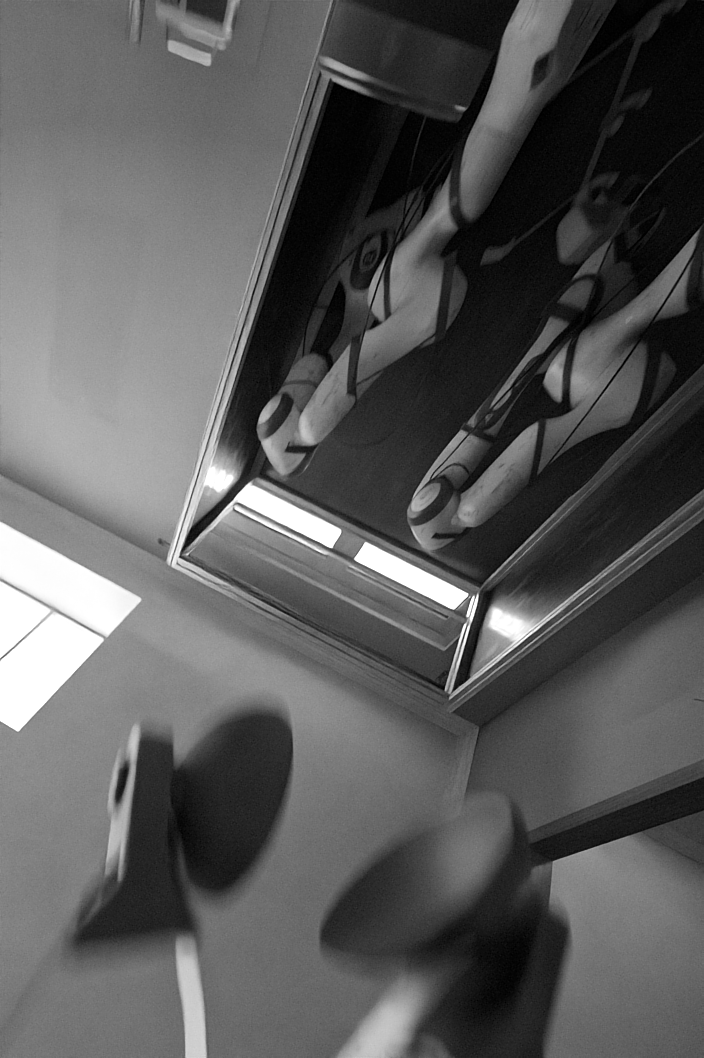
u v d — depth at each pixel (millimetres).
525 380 1015
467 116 1149
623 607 1757
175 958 1646
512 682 2142
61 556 2548
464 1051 56
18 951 1570
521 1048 57
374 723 2352
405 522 1813
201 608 2538
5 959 1552
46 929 1618
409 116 1187
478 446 1113
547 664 2019
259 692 2318
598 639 1866
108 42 1393
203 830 68
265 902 1802
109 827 1839
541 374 1383
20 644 2698
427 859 87
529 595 1469
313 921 1799
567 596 1251
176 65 1363
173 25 1316
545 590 1389
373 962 72
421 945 65
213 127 1412
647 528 1097
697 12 946
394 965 71
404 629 2215
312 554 2190
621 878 2155
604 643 1853
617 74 1027
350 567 2162
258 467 1899
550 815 1594
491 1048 57
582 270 968
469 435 1109
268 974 1675
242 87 1335
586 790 1514
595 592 1116
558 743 1764
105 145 1547
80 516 2623
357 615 2266
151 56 1373
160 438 2121
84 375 2086
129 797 66
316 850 1949
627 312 868
